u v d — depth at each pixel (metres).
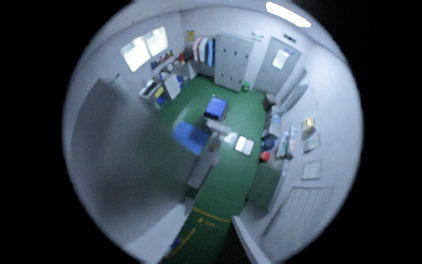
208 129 2.228
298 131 1.213
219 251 0.969
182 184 0.950
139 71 1.576
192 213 1.604
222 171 2.040
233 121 2.538
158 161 0.347
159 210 0.517
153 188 0.361
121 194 0.153
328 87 0.481
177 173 0.641
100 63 0.459
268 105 2.421
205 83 3.135
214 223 1.491
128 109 0.149
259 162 2.100
